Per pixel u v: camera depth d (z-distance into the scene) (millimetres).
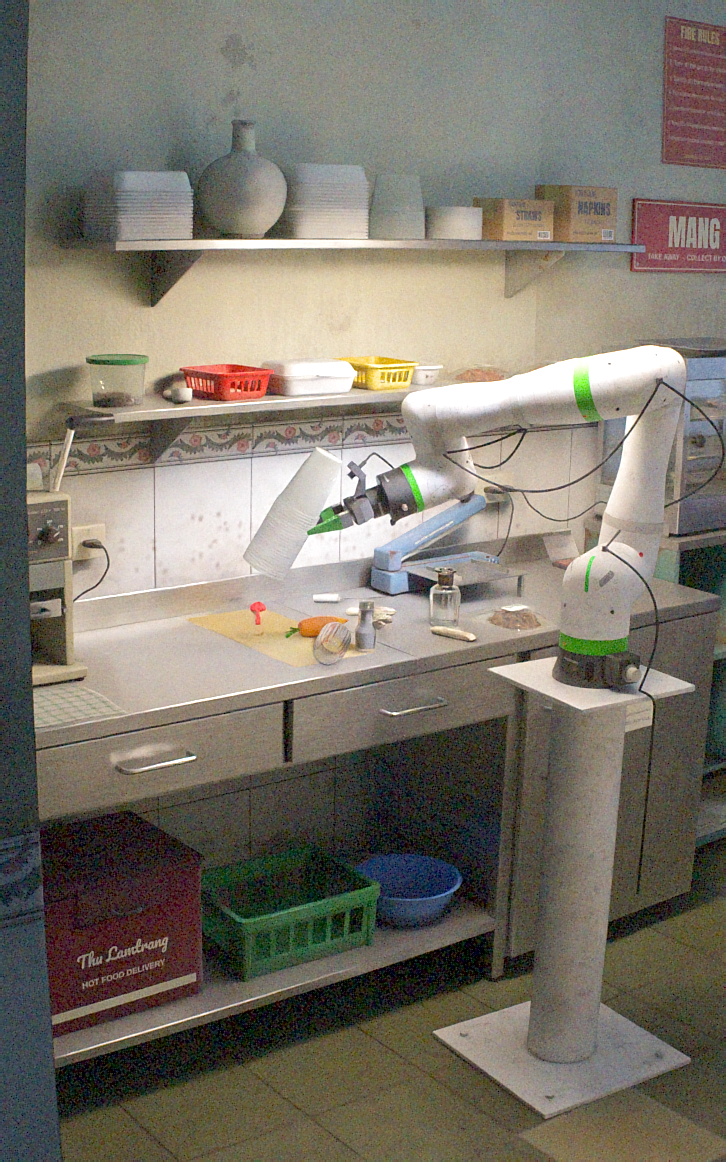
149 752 2829
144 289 3237
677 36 4019
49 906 2868
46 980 1248
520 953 3559
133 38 3089
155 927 3036
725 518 4031
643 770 3684
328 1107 3024
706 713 3787
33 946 1234
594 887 3082
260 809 3710
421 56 3534
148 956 3039
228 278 3355
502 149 3738
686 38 4041
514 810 3474
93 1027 2987
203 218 3285
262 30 3267
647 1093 3076
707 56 4104
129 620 3367
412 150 3577
